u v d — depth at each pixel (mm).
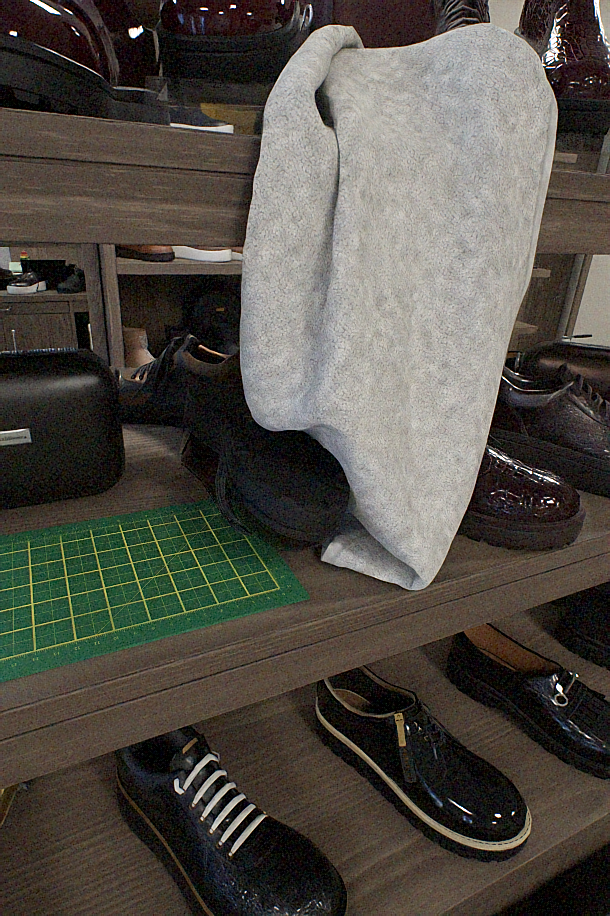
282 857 493
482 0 499
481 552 514
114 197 322
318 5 602
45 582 436
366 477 398
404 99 410
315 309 391
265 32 374
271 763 657
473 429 455
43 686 349
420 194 401
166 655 378
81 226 321
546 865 608
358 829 594
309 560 487
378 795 629
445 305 423
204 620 408
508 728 721
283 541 410
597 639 821
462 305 421
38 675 357
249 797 619
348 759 655
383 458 402
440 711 739
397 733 601
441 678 791
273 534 410
